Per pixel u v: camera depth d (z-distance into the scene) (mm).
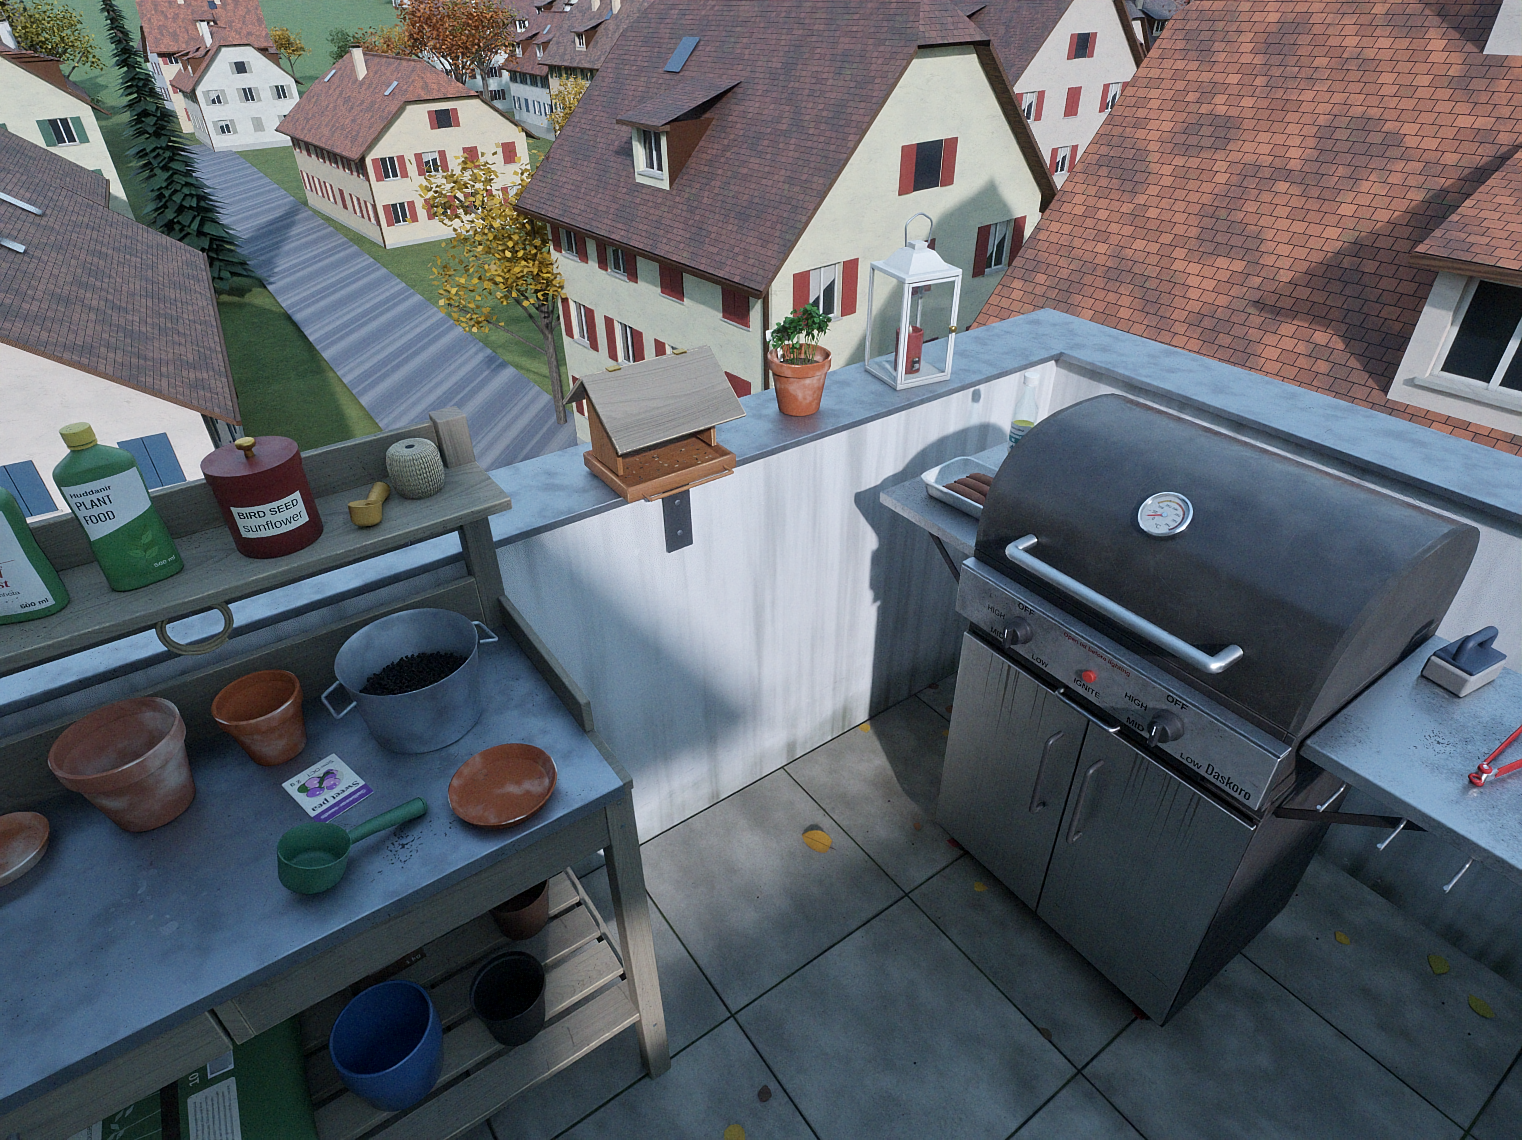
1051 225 13278
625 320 25337
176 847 1155
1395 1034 1772
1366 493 1344
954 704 1880
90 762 1171
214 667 1290
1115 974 1743
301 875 1051
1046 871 1820
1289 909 2014
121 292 24173
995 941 1959
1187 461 1434
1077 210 13098
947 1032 1792
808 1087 1707
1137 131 12954
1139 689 1401
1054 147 47741
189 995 985
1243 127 11989
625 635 1835
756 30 22308
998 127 22114
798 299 20263
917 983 1880
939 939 1966
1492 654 1325
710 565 1886
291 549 1154
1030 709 1685
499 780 1237
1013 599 1571
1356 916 1996
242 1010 1045
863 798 2305
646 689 1948
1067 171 49200
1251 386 2027
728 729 2188
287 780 1250
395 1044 1544
